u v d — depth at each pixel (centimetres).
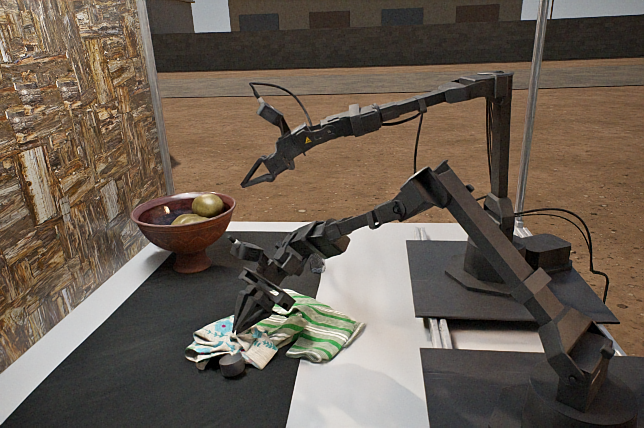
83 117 111.7
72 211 107.8
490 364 80.2
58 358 91.7
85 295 112.8
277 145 93.9
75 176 108.8
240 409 77.1
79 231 110.3
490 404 71.6
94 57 115.9
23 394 82.7
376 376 83.6
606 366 62.8
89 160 114.0
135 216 118.7
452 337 93.7
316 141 93.9
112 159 123.6
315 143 94.1
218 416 75.9
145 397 80.6
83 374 86.8
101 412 77.7
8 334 89.9
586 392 57.6
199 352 87.1
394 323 98.9
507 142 97.8
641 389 73.9
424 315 94.8
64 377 86.3
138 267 127.8
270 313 90.4
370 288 113.0
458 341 92.4
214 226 115.8
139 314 105.3
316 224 91.0
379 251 132.4
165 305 108.6
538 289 61.8
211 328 92.0
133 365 88.7
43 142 98.6
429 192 67.0
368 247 135.1
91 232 114.9
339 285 114.8
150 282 119.3
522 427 65.8
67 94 106.0
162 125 147.4
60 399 81.0
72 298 108.1
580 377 56.9
